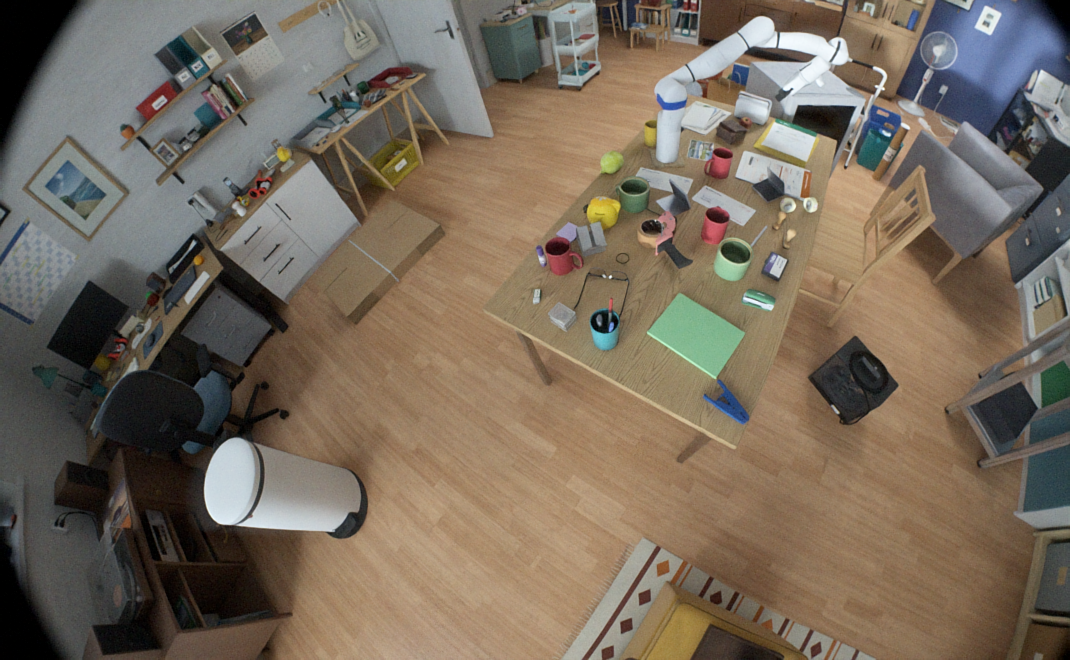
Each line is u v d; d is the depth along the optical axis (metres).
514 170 2.625
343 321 2.184
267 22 1.559
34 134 0.713
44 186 0.871
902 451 1.311
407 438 1.742
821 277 1.811
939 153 1.292
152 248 1.638
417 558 1.455
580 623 1.251
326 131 2.163
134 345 1.506
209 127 1.612
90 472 0.988
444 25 2.038
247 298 2.115
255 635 1.100
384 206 2.703
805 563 1.203
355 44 2.114
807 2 2.381
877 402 1.182
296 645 1.272
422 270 2.268
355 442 1.770
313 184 2.113
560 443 1.626
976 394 1.126
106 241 1.337
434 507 1.561
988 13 1.416
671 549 1.341
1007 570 0.895
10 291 0.846
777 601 1.157
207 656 0.865
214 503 0.975
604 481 1.518
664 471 1.497
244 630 1.034
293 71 1.915
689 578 1.269
